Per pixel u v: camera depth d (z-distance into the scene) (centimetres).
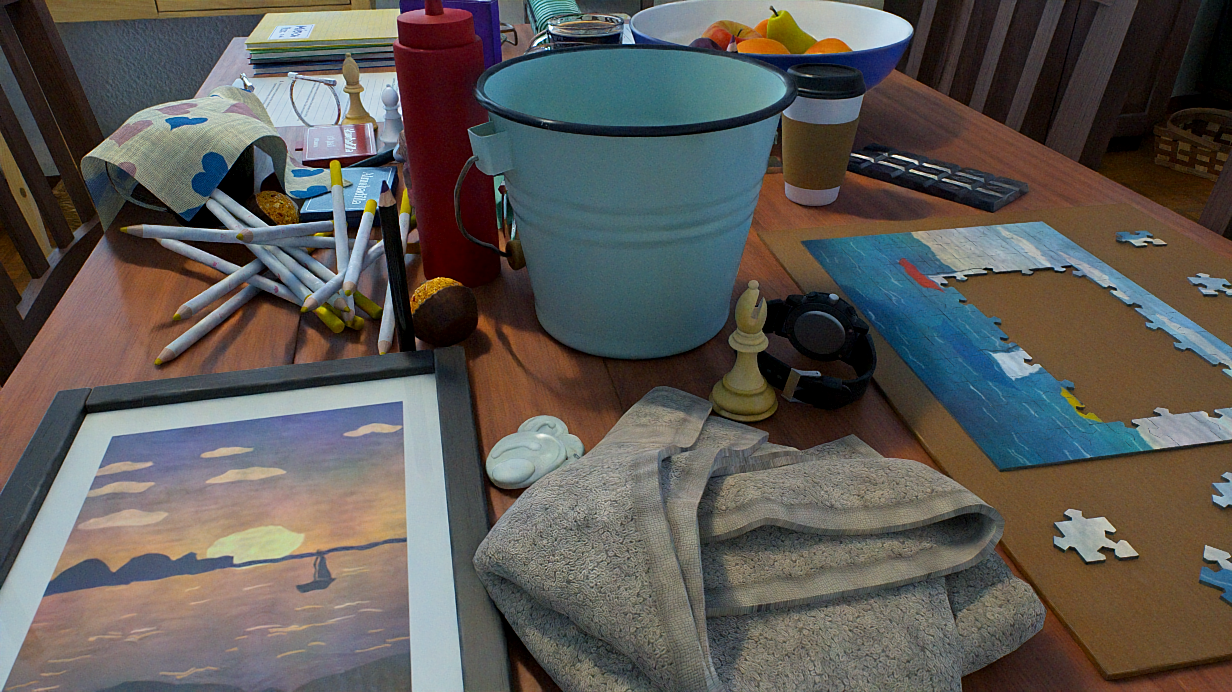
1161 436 46.0
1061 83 289.7
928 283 60.9
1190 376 51.3
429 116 55.0
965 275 62.1
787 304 52.1
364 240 60.5
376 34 114.7
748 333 46.4
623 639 29.7
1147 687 33.6
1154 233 68.5
